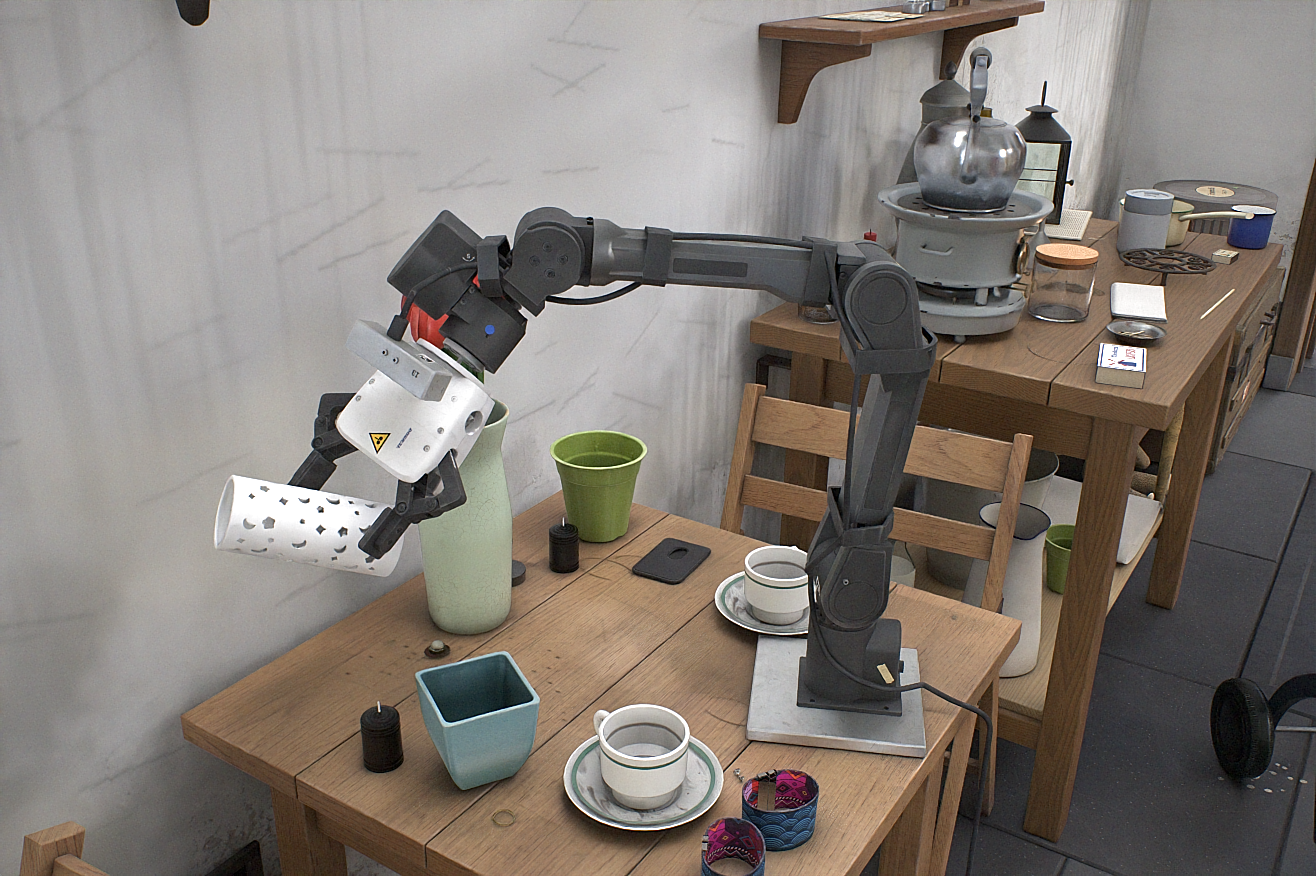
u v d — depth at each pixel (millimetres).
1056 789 2046
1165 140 4062
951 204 1857
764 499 1832
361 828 1054
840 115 2161
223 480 1176
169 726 1190
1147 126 4078
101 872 915
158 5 1004
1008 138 1814
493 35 1353
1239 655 2629
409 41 1249
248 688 1207
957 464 1711
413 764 1104
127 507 1091
